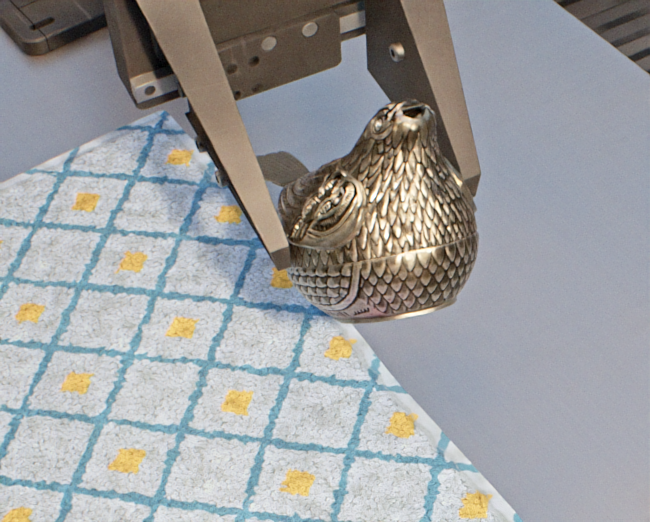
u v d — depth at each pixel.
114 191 0.690
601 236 0.687
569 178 0.711
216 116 0.417
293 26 0.456
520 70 0.764
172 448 0.595
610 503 0.591
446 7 0.798
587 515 0.587
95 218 0.678
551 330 0.648
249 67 0.460
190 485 0.584
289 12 0.454
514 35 0.783
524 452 0.606
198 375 0.620
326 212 0.420
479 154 0.720
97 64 0.760
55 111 0.734
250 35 0.453
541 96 0.751
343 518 0.577
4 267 0.657
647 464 0.604
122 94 0.744
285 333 0.636
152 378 0.618
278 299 0.649
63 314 0.639
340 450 0.597
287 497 0.582
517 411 0.619
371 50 0.477
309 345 0.632
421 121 0.406
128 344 0.629
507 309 0.655
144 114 0.734
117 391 0.613
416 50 0.439
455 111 0.446
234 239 0.672
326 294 0.433
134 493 0.580
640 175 0.715
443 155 0.457
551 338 0.645
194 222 0.678
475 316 0.652
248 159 0.422
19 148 0.716
